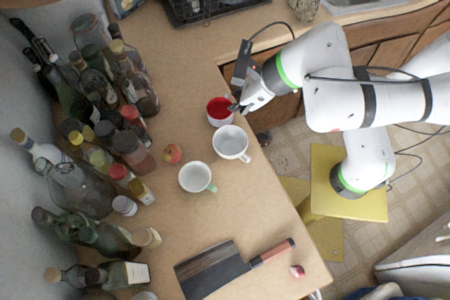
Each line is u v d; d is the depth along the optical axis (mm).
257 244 703
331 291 1451
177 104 901
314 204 947
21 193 535
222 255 686
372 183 809
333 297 1436
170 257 691
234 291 655
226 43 1023
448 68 598
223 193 764
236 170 795
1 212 451
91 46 808
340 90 477
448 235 935
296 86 603
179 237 712
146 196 702
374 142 773
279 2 1133
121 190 770
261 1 1125
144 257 691
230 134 820
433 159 1798
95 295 558
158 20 1085
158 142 838
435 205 1648
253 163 805
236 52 1009
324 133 1892
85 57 788
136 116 769
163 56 996
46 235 577
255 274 672
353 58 1437
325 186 976
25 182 569
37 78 823
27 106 697
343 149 1041
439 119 482
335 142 1860
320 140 1868
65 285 558
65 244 654
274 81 610
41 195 629
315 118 499
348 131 843
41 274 489
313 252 694
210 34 1045
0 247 424
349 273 1491
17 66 698
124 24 1080
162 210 744
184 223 728
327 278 666
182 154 819
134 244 644
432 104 462
